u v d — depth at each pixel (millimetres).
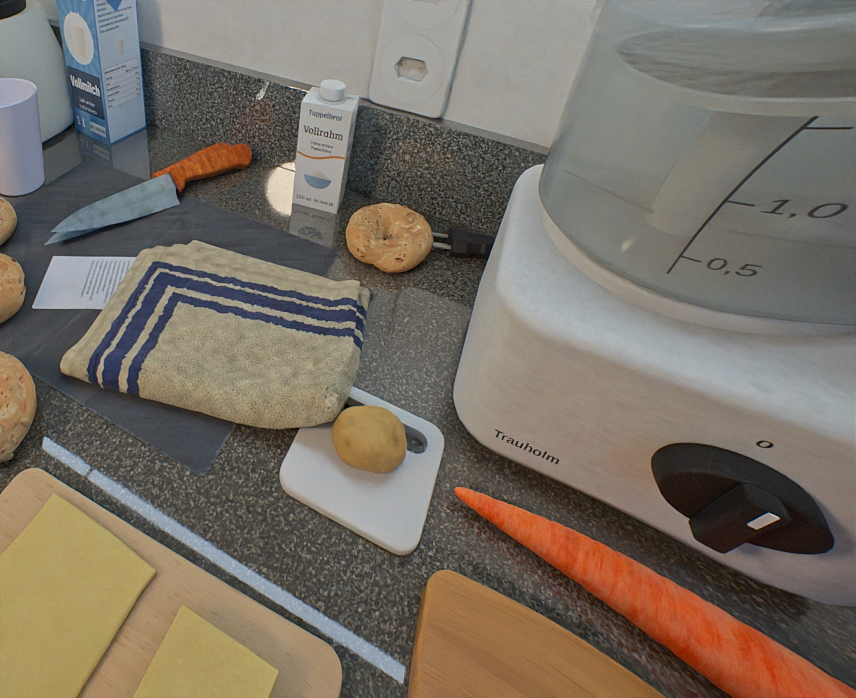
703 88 279
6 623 277
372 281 524
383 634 294
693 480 290
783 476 285
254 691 250
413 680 266
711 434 290
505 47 513
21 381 381
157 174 626
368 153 619
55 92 690
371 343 461
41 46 658
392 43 555
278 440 385
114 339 427
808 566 309
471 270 544
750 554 318
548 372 319
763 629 323
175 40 698
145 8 696
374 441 344
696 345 297
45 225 568
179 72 695
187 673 254
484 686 265
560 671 273
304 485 351
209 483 358
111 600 287
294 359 419
